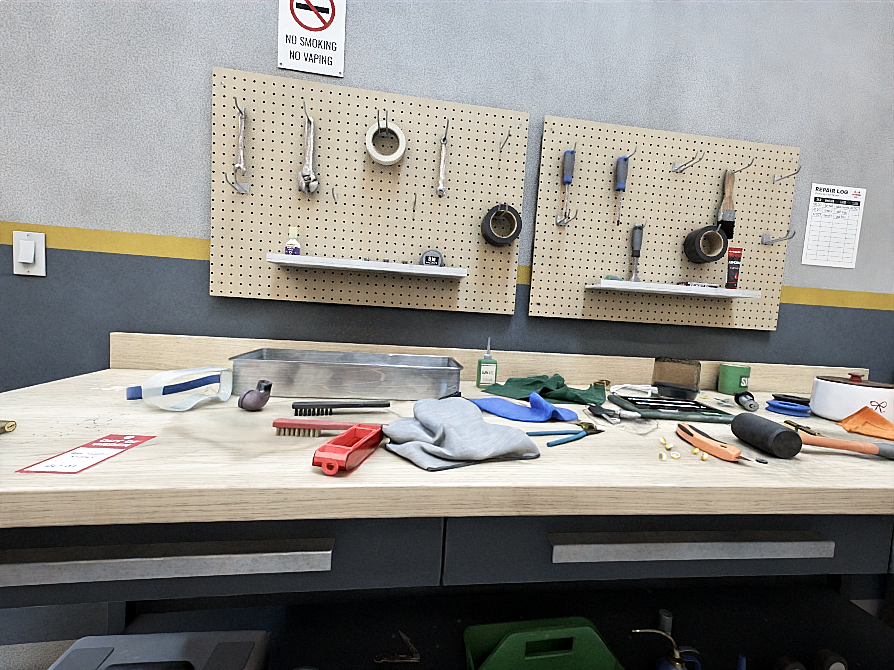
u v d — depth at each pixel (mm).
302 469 506
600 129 1199
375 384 888
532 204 1212
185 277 1090
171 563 474
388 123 1078
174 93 1052
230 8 1056
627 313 1259
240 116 1057
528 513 508
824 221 1357
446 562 555
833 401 975
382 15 1110
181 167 1068
